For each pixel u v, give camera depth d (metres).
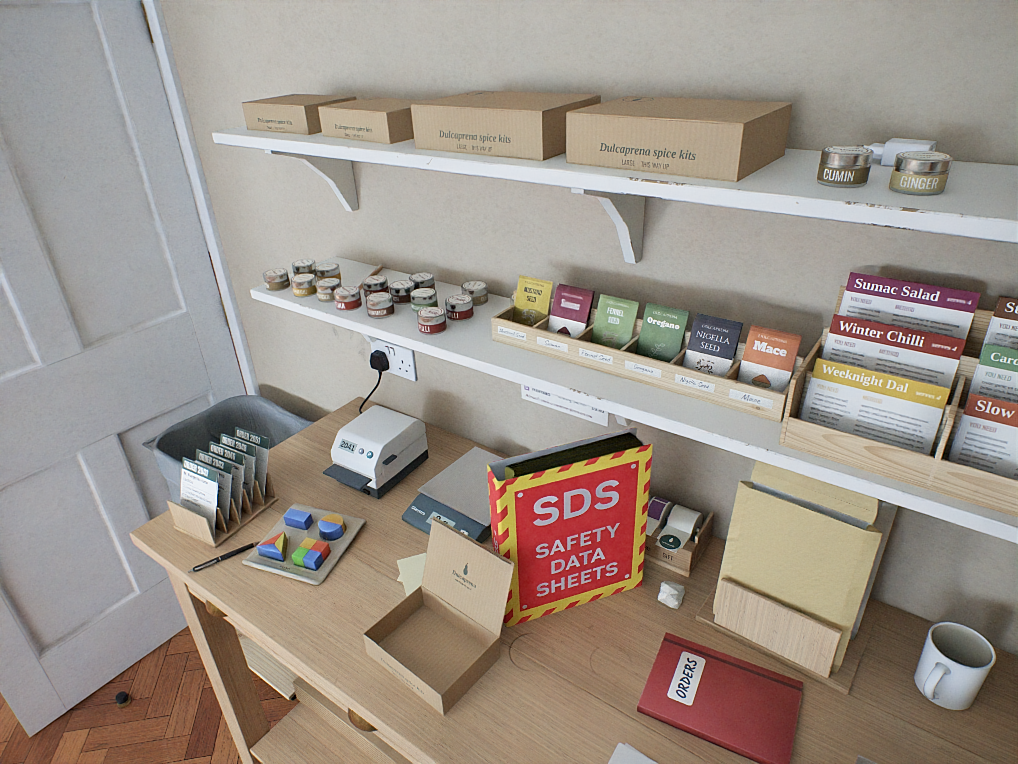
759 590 1.053
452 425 1.659
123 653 2.139
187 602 1.465
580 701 1.017
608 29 1.023
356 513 1.418
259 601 1.219
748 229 1.024
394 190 1.438
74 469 1.873
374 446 1.424
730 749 0.938
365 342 1.729
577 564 1.126
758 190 0.756
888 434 0.835
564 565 1.117
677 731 0.969
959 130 0.821
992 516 0.754
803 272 1.003
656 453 1.314
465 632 1.133
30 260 1.643
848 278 0.918
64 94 1.614
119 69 1.682
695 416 0.958
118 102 1.709
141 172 1.797
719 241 1.059
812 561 0.984
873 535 0.923
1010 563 1.001
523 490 1.013
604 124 0.865
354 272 1.542
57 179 1.651
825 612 0.994
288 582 1.256
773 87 0.923
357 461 1.433
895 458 0.805
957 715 0.970
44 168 1.623
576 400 1.043
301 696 1.794
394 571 1.268
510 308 1.211
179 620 2.272
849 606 0.972
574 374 1.080
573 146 0.907
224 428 2.062
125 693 2.056
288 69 1.475
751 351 0.978
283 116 1.248
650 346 1.064
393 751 1.614
